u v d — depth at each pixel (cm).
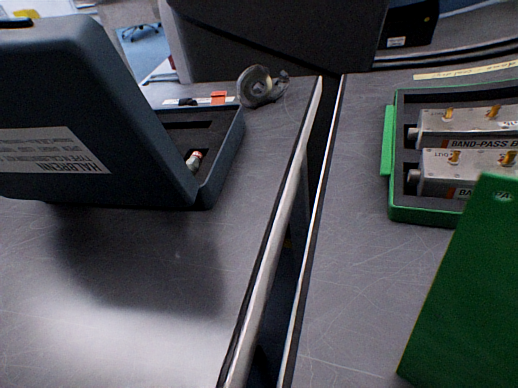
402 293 29.3
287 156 47.8
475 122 37.2
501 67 52.7
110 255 40.4
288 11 77.5
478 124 36.9
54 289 38.2
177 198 35.5
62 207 50.1
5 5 680.0
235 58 83.7
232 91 68.3
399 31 209.9
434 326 18.6
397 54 211.4
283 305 120.7
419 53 206.1
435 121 38.9
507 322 15.2
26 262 42.7
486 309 15.4
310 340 28.0
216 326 30.7
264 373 105.0
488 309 15.4
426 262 31.1
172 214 43.6
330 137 50.0
